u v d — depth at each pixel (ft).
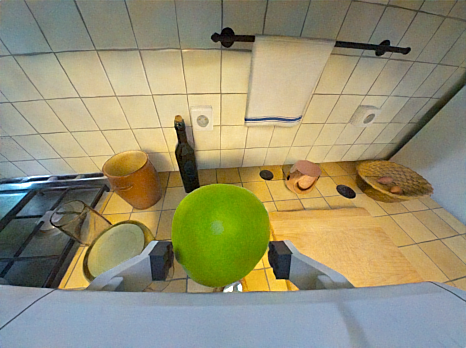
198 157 1.900
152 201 1.540
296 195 1.767
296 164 1.759
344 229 1.387
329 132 1.840
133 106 1.360
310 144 1.951
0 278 0.995
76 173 1.853
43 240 1.380
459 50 1.269
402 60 1.305
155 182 1.457
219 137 1.718
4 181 1.687
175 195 1.723
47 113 1.298
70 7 0.865
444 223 1.517
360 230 1.381
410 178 1.801
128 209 1.569
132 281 0.239
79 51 1.028
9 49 0.951
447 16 1.078
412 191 1.736
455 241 1.370
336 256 1.211
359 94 1.514
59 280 1.156
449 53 1.284
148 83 1.240
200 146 1.779
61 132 1.445
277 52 1.049
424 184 1.671
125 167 1.520
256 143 1.841
